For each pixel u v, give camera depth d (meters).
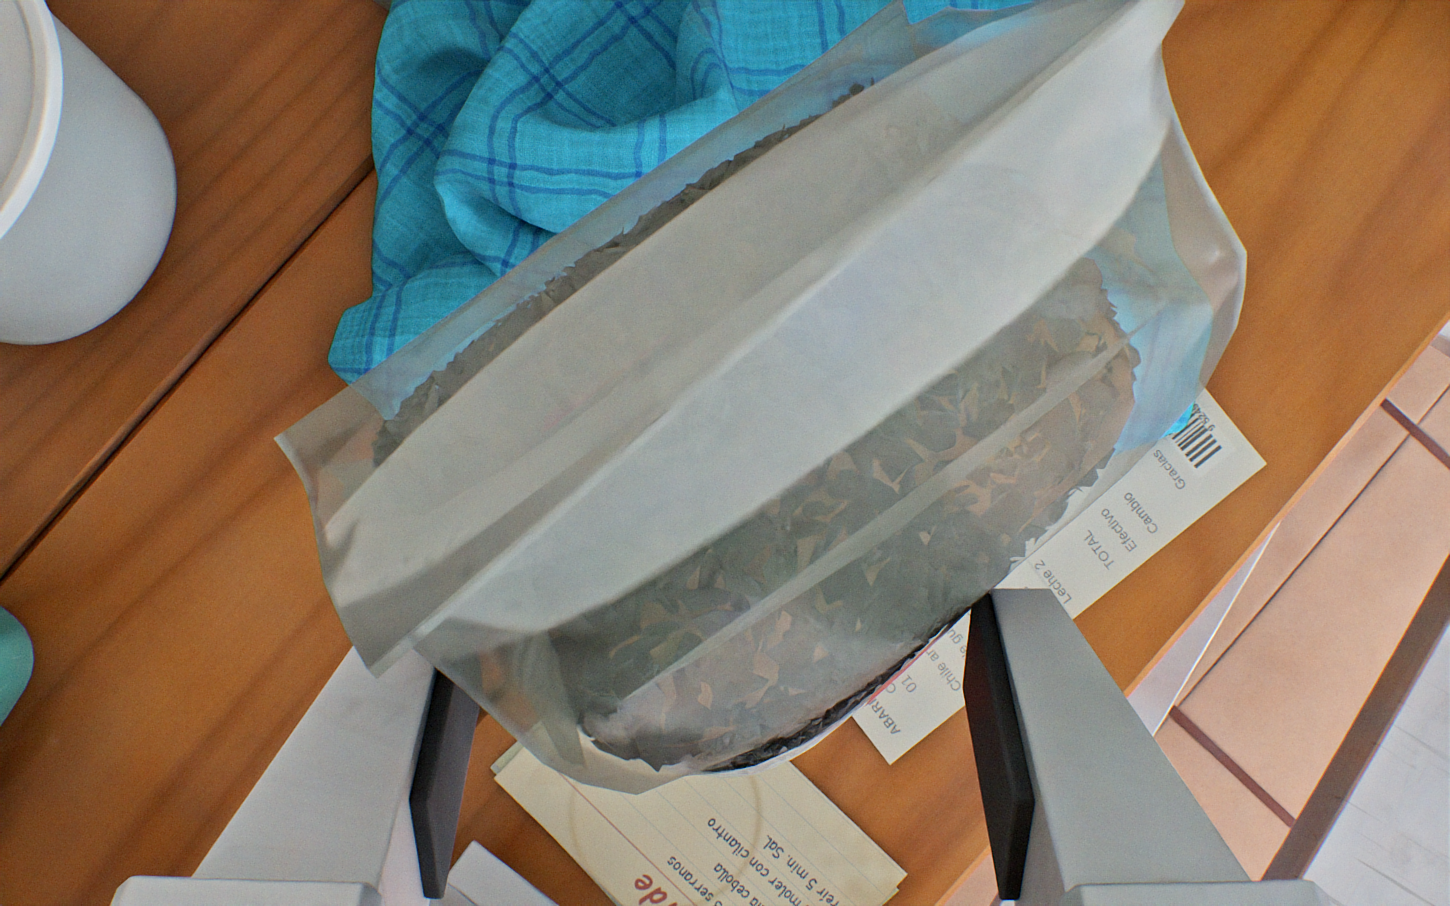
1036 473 0.166
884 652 0.167
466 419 0.121
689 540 0.122
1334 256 0.573
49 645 0.579
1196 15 0.586
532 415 0.118
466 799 0.565
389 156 0.579
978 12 0.144
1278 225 0.575
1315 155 0.577
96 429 0.588
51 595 0.581
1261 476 0.565
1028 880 0.152
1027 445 0.165
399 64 0.574
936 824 0.556
